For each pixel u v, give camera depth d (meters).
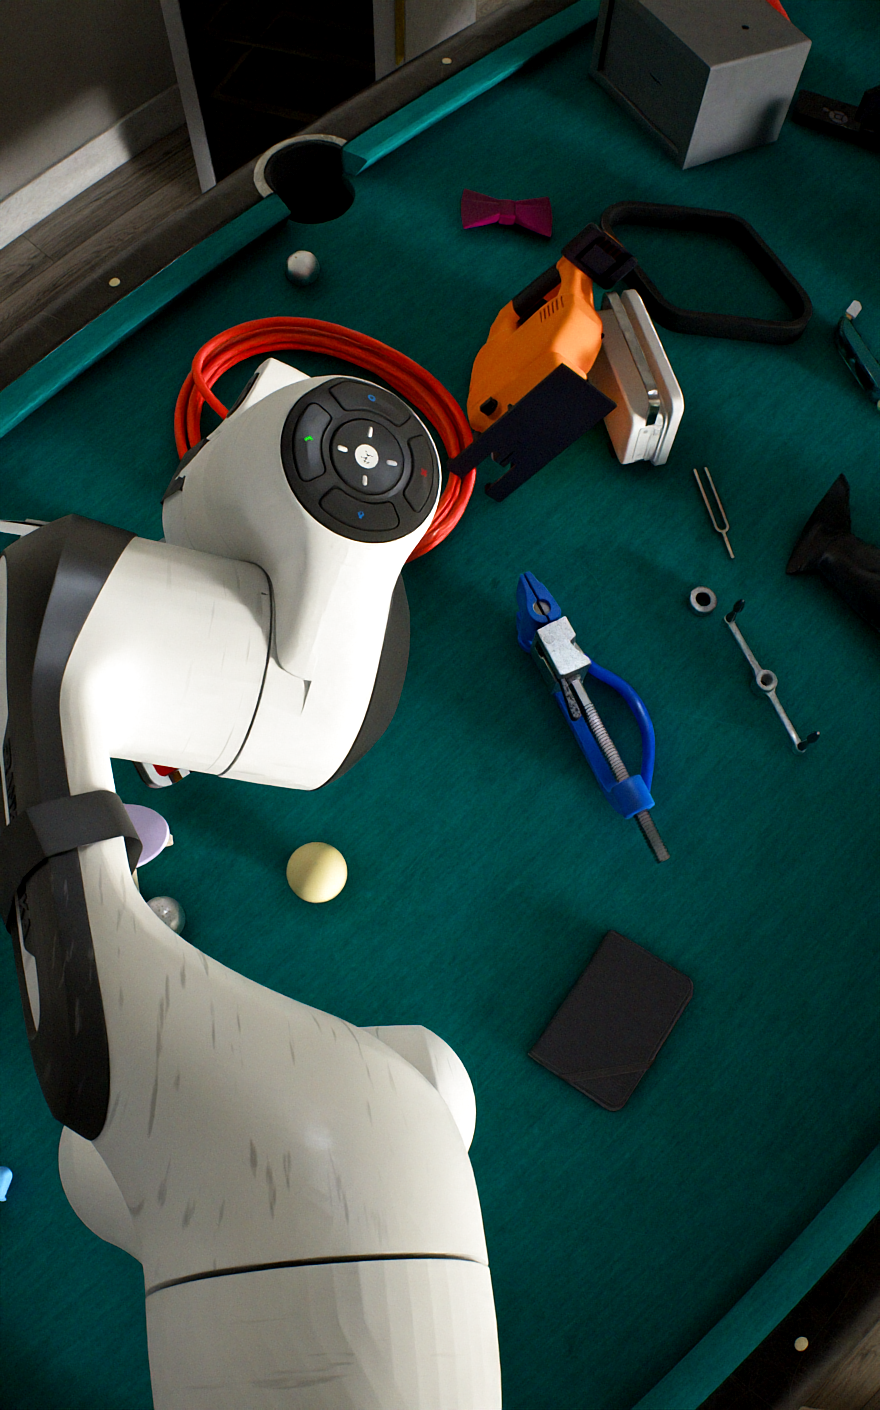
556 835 0.987
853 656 1.021
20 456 1.171
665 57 1.157
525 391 1.016
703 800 0.986
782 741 0.998
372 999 0.950
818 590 1.047
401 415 0.409
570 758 1.010
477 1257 0.291
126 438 1.167
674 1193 0.871
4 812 0.390
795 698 1.012
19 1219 0.904
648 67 1.200
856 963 0.922
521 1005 0.938
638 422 1.017
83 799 0.352
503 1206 0.880
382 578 0.416
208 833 1.012
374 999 0.950
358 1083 0.304
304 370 1.179
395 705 0.462
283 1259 0.264
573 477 1.109
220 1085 0.295
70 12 1.896
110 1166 0.315
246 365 1.187
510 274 1.207
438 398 1.125
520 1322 0.845
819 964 0.926
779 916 0.944
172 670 0.407
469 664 1.049
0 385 1.158
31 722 0.367
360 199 1.263
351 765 0.456
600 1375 0.823
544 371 0.998
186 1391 0.256
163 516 0.544
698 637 1.040
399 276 1.216
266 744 0.431
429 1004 0.945
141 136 2.288
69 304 1.190
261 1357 0.249
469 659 1.050
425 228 1.240
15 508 1.148
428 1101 0.314
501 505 1.104
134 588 0.405
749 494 1.089
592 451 1.118
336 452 0.394
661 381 1.004
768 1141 0.878
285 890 0.989
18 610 0.391
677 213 1.190
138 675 0.403
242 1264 0.266
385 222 1.247
